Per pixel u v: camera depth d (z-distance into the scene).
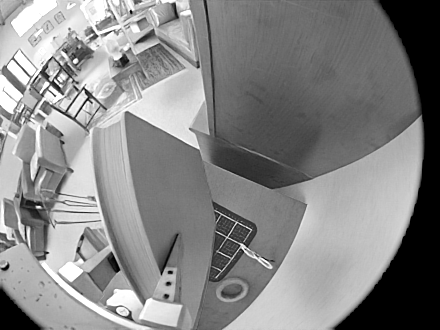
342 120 0.118
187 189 0.119
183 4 1.577
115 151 0.057
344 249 0.069
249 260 0.259
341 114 0.113
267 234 0.281
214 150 0.547
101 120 1.669
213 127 0.372
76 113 1.334
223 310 0.185
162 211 0.065
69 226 1.118
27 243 0.624
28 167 1.063
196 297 0.055
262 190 0.337
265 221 0.299
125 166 0.054
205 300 0.217
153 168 0.070
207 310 0.194
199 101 1.464
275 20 0.086
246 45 0.135
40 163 0.930
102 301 0.213
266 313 0.102
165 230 0.061
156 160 0.076
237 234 0.300
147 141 0.071
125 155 0.052
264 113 0.228
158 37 2.287
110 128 0.060
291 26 0.080
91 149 0.058
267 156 0.365
